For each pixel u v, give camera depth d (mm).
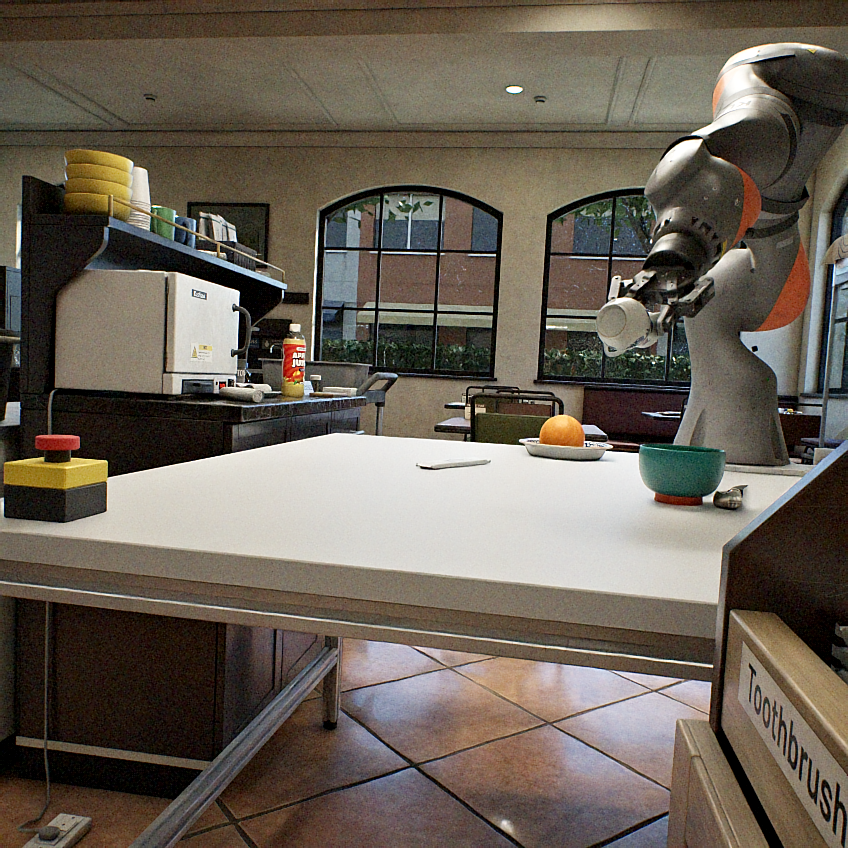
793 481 1399
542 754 1912
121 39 4895
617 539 786
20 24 4993
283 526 767
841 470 398
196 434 1559
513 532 795
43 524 720
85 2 4852
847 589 402
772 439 1568
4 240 7923
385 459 1422
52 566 693
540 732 2032
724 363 1564
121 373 1598
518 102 6249
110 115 7041
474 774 1798
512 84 5877
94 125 7385
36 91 6562
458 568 633
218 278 2390
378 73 5794
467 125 6838
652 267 1036
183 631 1591
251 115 6904
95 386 1609
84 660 1631
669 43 4558
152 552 660
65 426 1603
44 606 1638
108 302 1592
